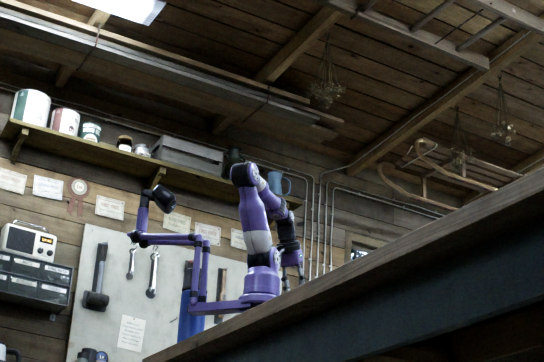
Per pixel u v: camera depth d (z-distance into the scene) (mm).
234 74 4354
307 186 5111
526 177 1322
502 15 3750
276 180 4859
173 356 2342
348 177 5303
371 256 1640
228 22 4191
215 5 4082
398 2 4043
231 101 4416
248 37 4290
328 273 1759
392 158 5292
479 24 4153
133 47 4134
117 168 4503
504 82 4573
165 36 4290
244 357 2140
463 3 4023
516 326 1728
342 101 4765
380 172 4929
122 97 4705
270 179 4869
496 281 1427
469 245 1495
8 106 4347
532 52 4332
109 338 4169
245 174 2266
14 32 3938
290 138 5111
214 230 4702
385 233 5296
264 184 2340
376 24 3873
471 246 1498
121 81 4291
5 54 4426
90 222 4358
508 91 4645
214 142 4904
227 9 4106
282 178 4913
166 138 4512
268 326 2009
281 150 5118
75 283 4206
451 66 4463
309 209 5071
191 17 4160
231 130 4990
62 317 4113
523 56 4364
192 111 4878
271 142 5102
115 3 3757
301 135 4702
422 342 2074
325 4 3762
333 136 4693
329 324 1842
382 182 5426
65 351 4061
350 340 1758
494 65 4296
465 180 4763
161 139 4528
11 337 3953
